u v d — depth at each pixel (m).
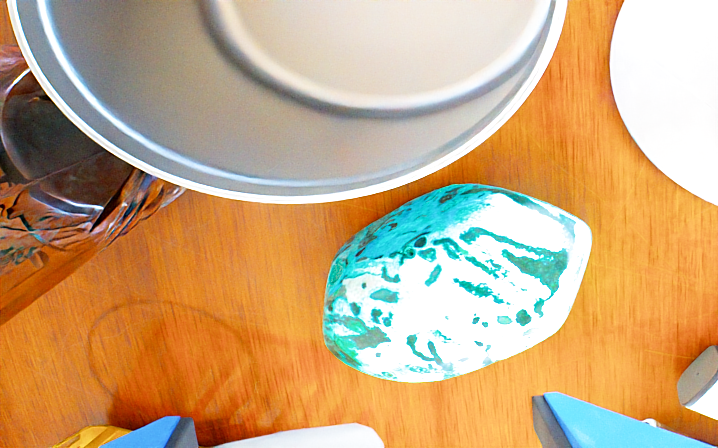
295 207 0.312
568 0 0.292
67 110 0.193
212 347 0.328
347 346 0.258
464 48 0.296
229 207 0.312
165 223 0.313
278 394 0.334
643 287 0.322
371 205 0.312
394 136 0.259
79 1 0.211
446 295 0.250
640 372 0.332
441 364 0.260
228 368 0.331
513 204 0.260
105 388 0.333
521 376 0.332
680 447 0.116
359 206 0.312
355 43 0.295
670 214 0.314
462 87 0.299
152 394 0.334
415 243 0.257
